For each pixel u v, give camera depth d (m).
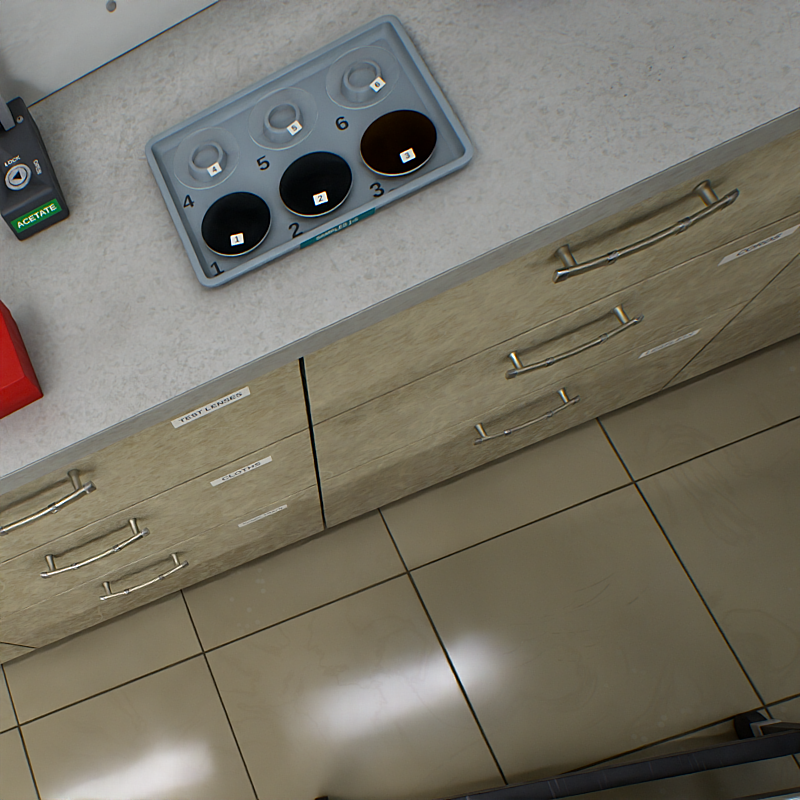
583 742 1.240
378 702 1.336
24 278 0.674
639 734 1.222
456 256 0.573
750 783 1.170
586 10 0.587
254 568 1.444
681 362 1.106
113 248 0.655
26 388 0.616
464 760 1.280
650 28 0.570
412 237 0.586
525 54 0.592
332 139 0.617
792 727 1.030
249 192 0.617
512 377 0.822
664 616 1.247
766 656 1.198
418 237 0.584
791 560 1.217
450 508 1.372
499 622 1.311
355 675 1.355
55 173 0.689
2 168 0.652
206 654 1.434
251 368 0.608
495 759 1.270
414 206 0.590
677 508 1.275
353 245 0.597
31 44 0.655
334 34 0.641
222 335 0.611
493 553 1.337
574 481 1.327
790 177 0.658
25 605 1.096
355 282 0.590
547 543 1.317
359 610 1.377
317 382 0.713
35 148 0.647
